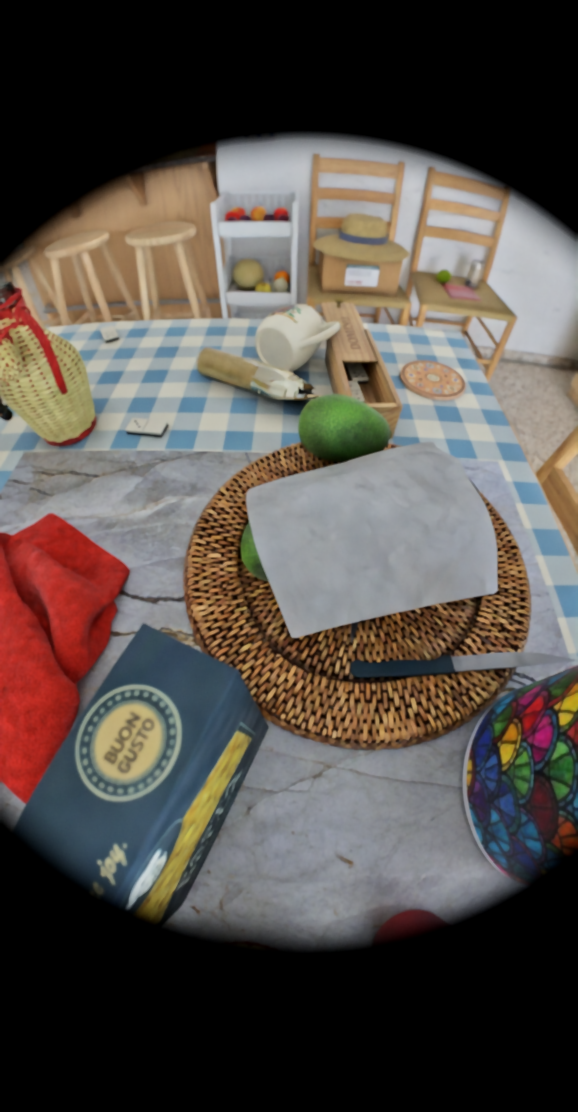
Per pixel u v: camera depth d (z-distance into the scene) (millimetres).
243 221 1297
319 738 250
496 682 269
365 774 249
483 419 479
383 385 449
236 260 1575
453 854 219
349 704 262
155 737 94
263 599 316
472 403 499
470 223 1421
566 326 1798
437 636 303
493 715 244
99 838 79
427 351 574
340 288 1367
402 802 239
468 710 257
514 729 202
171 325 598
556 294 1654
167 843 101
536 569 349
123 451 419
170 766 90
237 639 285
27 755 211
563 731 156
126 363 528
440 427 465
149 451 420
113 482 392
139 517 367
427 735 251
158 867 101
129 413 461
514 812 174
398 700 263
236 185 1323
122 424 448
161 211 1525
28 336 324
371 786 245
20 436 435
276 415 465
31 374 336
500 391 1818
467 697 264
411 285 1635
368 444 360
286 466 391
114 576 317
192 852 152
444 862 217
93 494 382
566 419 1723
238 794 239
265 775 247
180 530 360
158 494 384
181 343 562
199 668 105
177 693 101
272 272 1653
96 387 493
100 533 354
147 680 102
